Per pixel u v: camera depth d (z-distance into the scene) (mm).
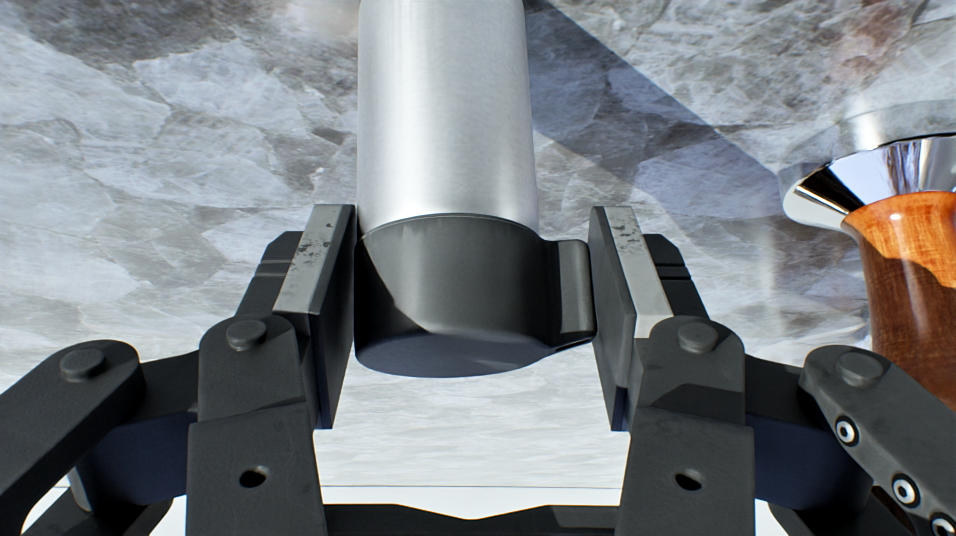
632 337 112
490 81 135
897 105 200
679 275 126
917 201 205
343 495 1122
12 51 166
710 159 223
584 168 225
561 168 224
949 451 86
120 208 239
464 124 130
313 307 111
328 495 1112
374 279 125
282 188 230
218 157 211
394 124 132
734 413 91
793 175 219
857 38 173
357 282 130
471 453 840
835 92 193
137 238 261
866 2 162
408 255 122
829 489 100
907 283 202
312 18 159
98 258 276
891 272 205
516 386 516
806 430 97
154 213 243
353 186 230
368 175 134
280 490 74
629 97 191
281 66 174
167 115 191
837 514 102
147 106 187
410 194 126
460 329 118
